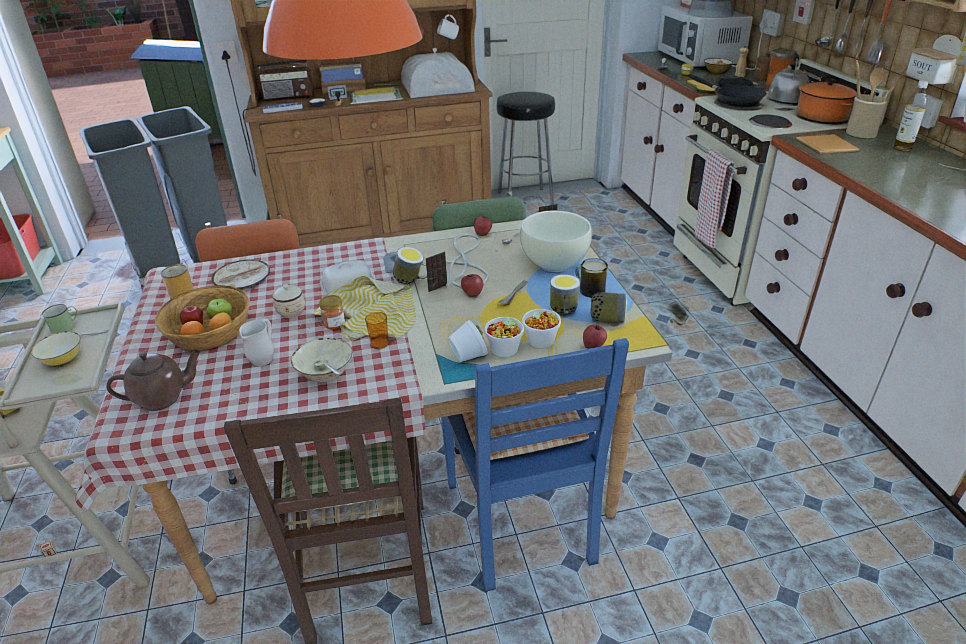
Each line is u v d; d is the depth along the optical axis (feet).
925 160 8.129
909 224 6.925
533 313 5.996
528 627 6.294
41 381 5.655
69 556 6.384
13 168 11.630
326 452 4.842
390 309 6.346
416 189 12.222
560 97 14.047
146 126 10.974
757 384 9.142
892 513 7.231
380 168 11.815
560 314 6.338
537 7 12.886
